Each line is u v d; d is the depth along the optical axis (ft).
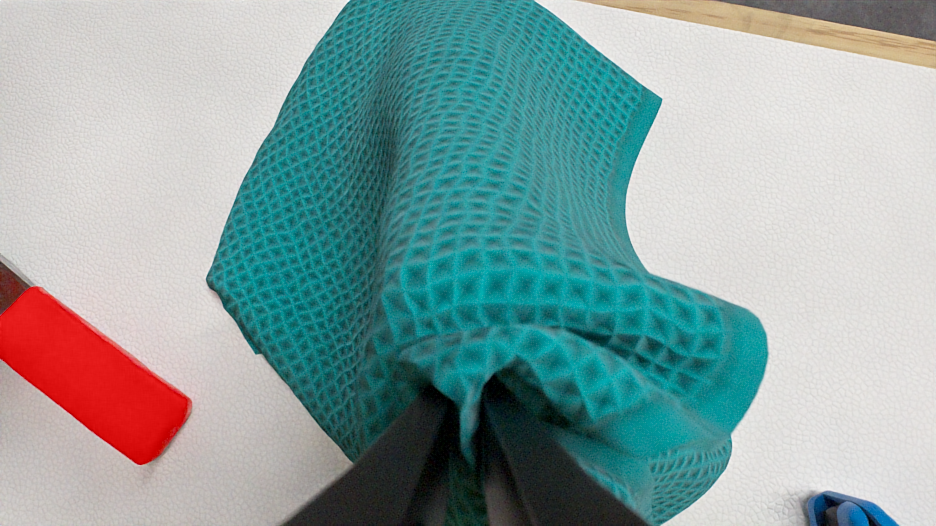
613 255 0.530
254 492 0.894
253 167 0.951
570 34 0.902
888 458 0.839
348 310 0.851
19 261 0.997
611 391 0.368
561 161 0.710
